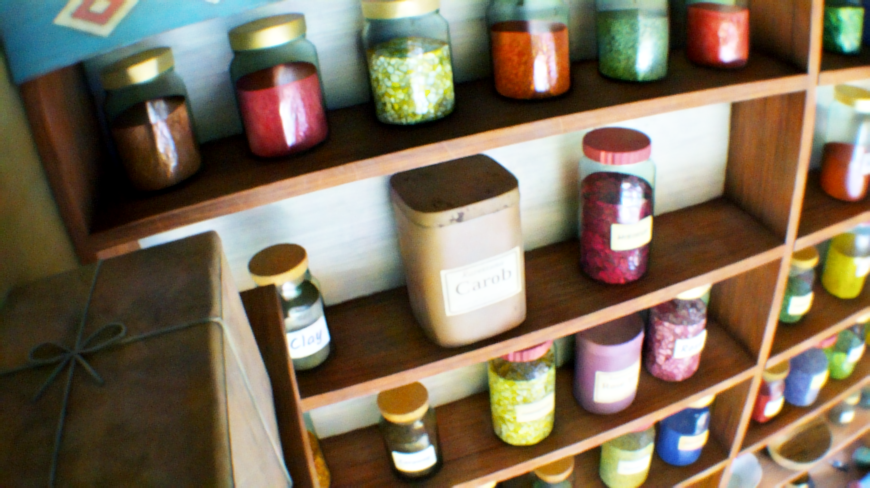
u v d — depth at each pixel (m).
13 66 0.417
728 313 1.029
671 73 0.716
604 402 0.918
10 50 0.410
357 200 0.780
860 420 1.371
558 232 0.900
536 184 0.850
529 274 0.851
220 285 0.314
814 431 1.347
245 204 0.563
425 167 0.744
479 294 0.714
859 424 1.361
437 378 0.965
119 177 0.635
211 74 0.648
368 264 0.830
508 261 0.709
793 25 0.700
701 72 0.715
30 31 0.410
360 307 0.830
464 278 0.695
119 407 0.232
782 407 1.176
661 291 0.789
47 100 0.466
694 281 0.801
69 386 0.244
